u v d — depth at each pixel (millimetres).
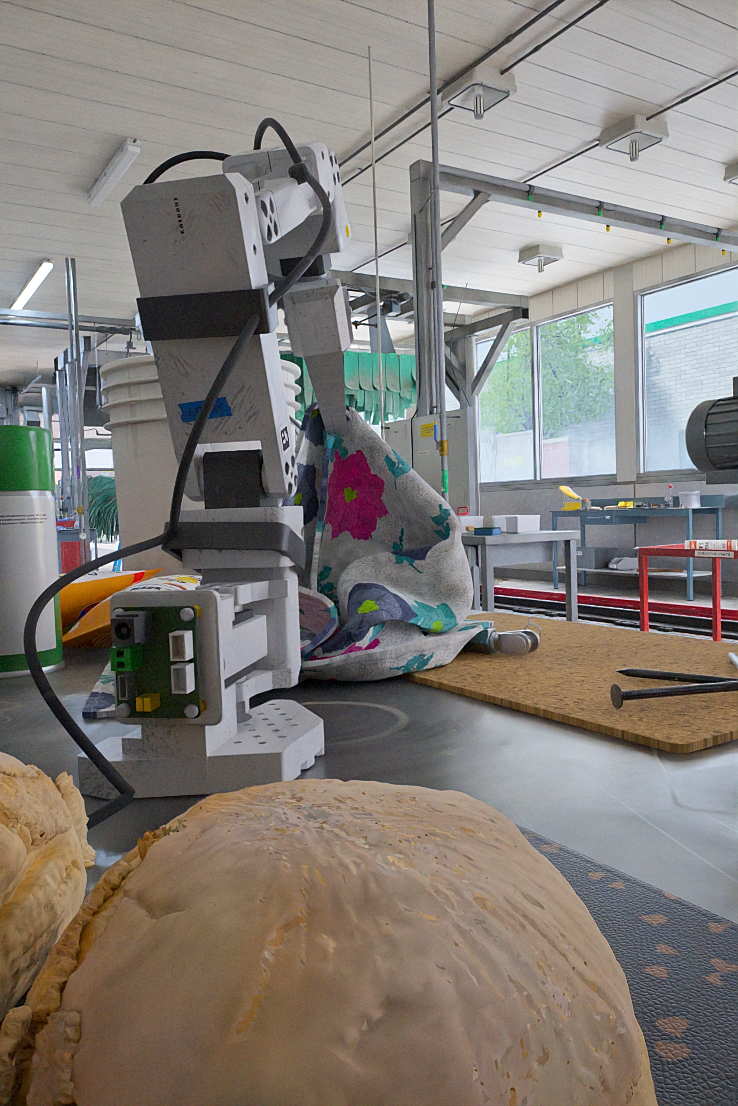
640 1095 111
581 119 5726
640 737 372
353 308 9157
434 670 533
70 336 8410
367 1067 94
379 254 8629
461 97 5219
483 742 384
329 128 5732
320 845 124
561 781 327
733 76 5148
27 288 9167
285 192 399
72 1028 106
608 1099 104
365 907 111
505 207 7381
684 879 240
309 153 447
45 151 5941
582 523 9169
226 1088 94
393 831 130
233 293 351
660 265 8899
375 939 107
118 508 912
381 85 5172
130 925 117
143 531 873
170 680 311
